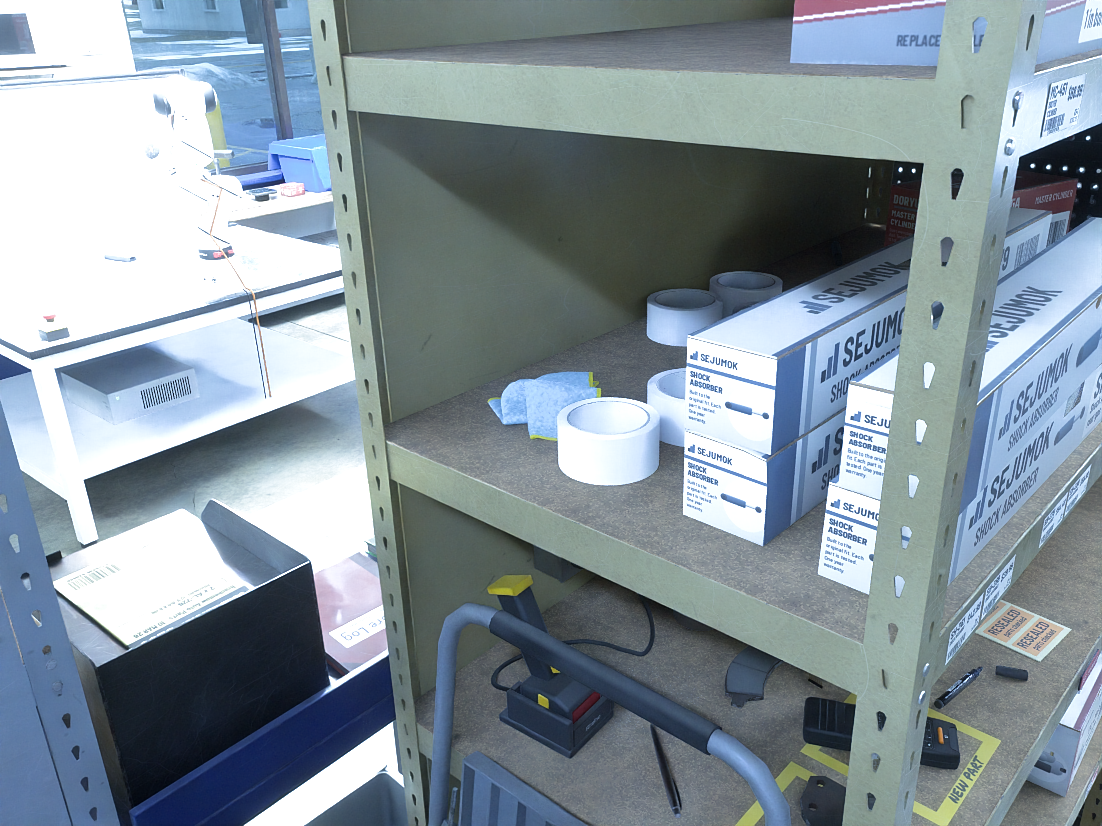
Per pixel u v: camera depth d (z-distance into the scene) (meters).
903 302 0.884
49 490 3.679
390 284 1.005
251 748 1.062
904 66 0.594
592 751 1.112
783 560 0.780
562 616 1.351
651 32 1.109
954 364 0.567
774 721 1.150
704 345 0.774
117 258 3.954
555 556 1.281
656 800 1.044
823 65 0.623
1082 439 0.960
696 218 1.403
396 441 1.007
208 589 1.117
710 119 0.627
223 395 3.880
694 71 0.625
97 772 0.927
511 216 1.114
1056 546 1.484
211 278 3.482
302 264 3.847
